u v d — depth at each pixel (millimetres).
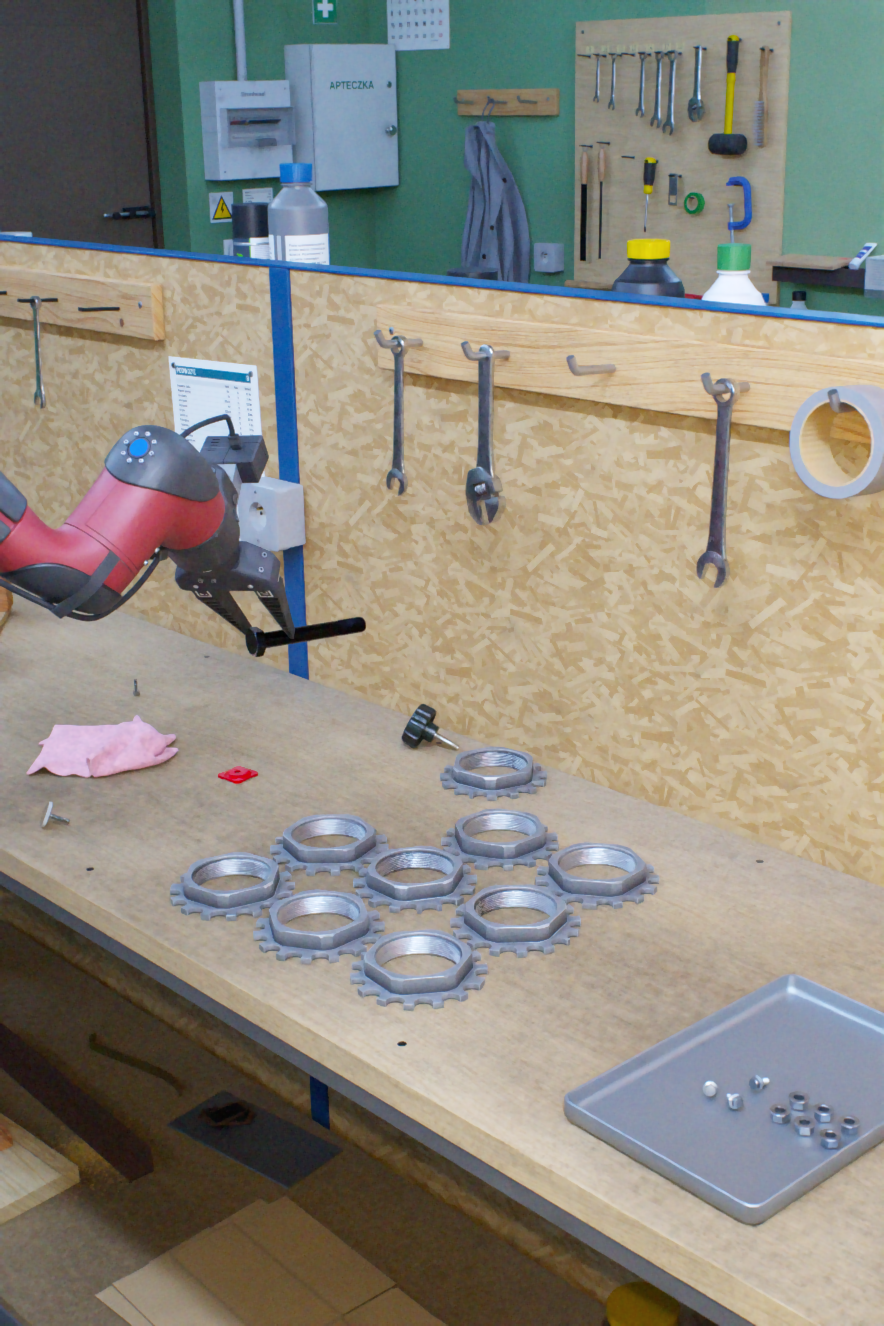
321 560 2341
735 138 4756
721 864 1822
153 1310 2222
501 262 5517
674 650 1909
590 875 1802
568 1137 1355
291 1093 2723
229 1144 2574
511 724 2136
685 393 1787
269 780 2065
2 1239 2376
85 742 2159
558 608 2028
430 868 1820
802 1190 1271
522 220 5485
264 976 1609
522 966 1619
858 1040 1478
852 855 1794
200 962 1637
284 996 1573
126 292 2499
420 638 2226
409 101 5767
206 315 2402
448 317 2019
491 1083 1430
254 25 5506
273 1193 2464
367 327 2159
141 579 1695
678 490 1851
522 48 5350
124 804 2003
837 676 1755
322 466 2291
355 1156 2546
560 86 5274
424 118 5734
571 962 1625
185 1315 2212
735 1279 1195
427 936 1638
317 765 2108
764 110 4696
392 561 2231
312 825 1899
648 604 1922
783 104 4692
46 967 3113
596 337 1859
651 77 4994
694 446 1821
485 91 5478
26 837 1919
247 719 2266
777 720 1825
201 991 1646
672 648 1911
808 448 1634
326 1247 2337
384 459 2195
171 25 5329
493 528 2077
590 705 2026
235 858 1811
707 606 1859
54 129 5281
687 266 5059
